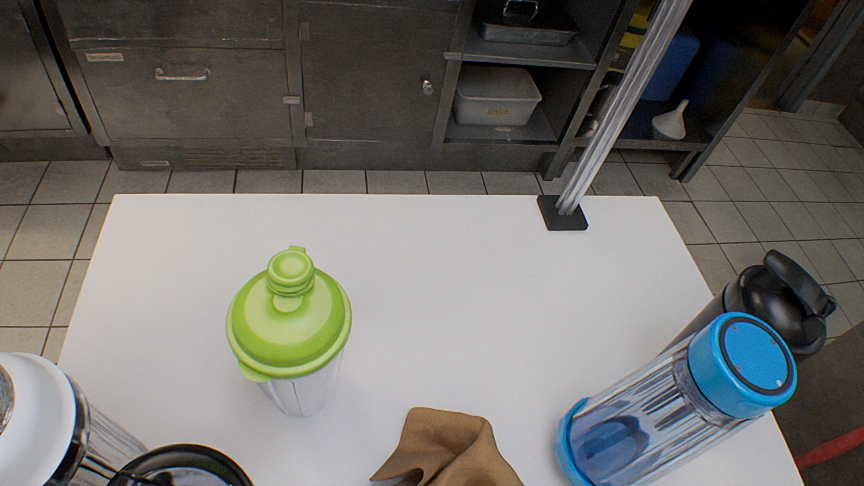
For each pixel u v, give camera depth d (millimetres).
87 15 1039
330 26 1177
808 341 336
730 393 250
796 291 334
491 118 1607
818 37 2279
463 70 1644
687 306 591
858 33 2110
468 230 618
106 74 1171
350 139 1478
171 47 1151
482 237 614
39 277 1201
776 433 490
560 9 1462
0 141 1368
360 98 1363
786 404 658
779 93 2570
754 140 2235
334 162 1612
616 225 667
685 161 1822
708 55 1712
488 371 494
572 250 623
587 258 618
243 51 1192
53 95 1235
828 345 594
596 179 1826
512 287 569
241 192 1512
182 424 412
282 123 1393
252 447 411
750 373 252
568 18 1420
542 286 577
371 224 599
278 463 406
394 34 1220
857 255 1803
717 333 267
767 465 464
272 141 1440
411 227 606
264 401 439
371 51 1250
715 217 1796
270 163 1548
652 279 612
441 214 629
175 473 235
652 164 1950
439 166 1699
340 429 434
